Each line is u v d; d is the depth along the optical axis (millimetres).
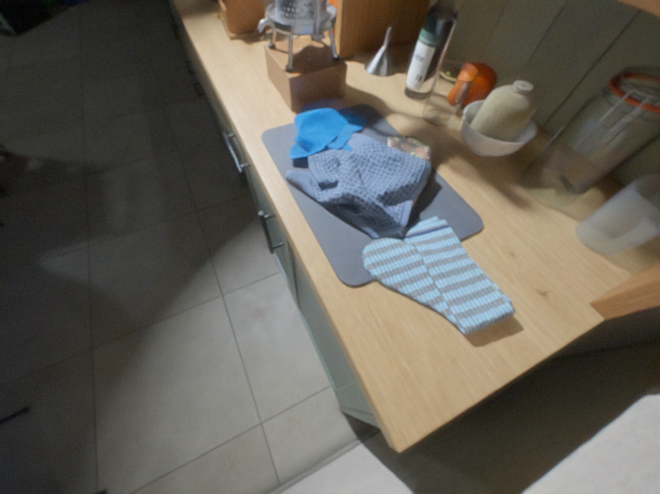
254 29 748
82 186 1649
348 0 600
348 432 1024
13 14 2600
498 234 418
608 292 360
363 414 532
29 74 2301
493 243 409
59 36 2674
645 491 245
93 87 2214
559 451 359
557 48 491
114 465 962
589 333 639
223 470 960
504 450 430
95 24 2828
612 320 584
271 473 958
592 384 488
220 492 929
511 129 445
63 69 2352
